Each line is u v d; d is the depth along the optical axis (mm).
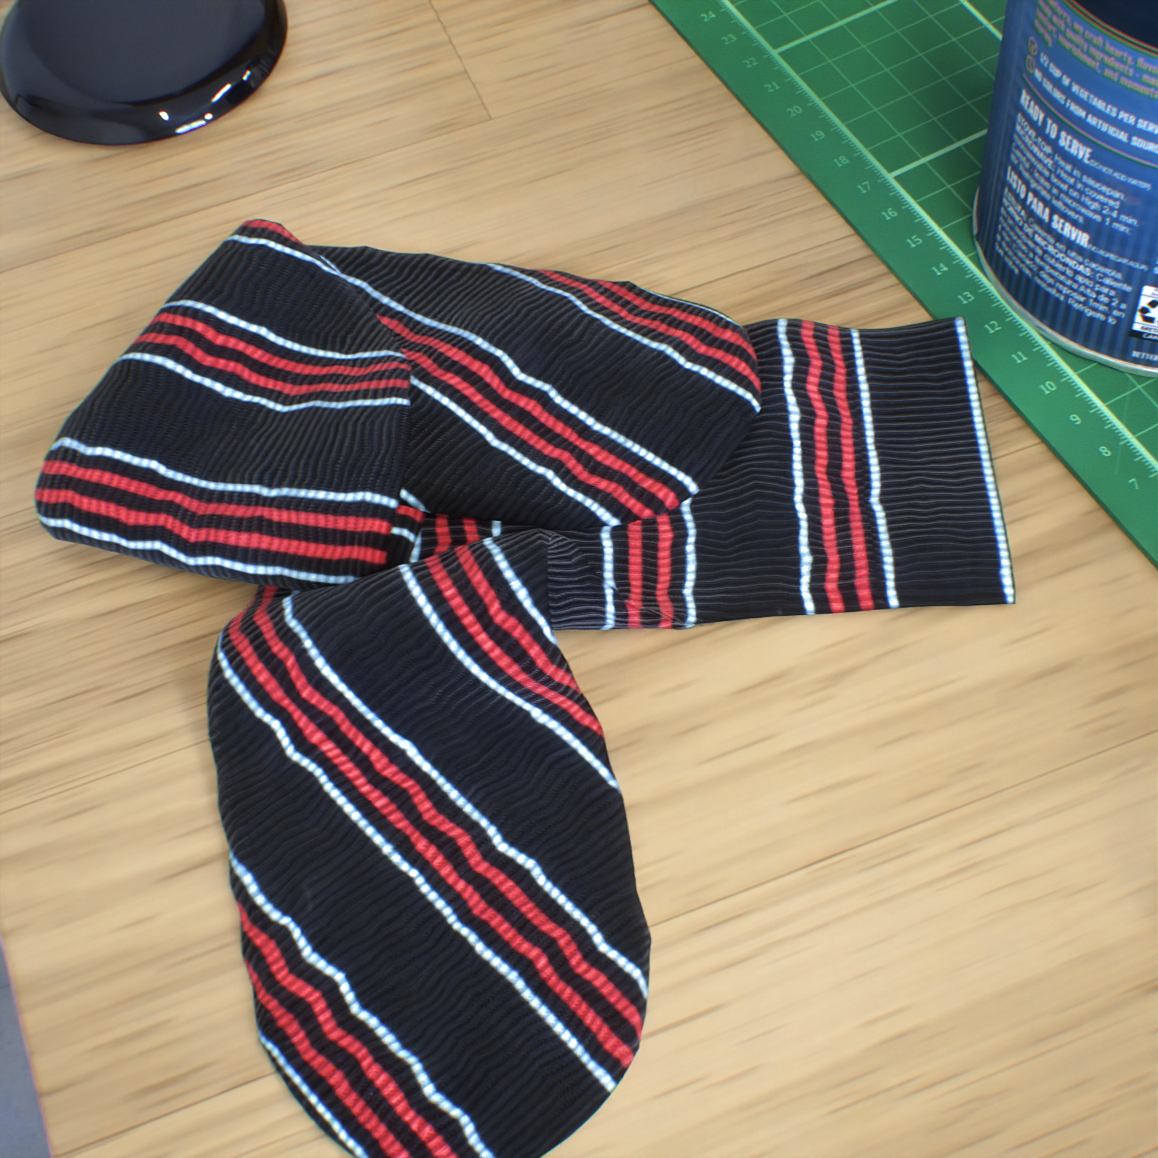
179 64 489
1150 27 361
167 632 409
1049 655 395
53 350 454
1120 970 358
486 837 375
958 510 409
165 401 421
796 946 364
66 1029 362
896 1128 344
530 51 502
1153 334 419
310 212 474
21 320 460
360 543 395
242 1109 352
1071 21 375
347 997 359
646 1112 348
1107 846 371
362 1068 351
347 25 511
